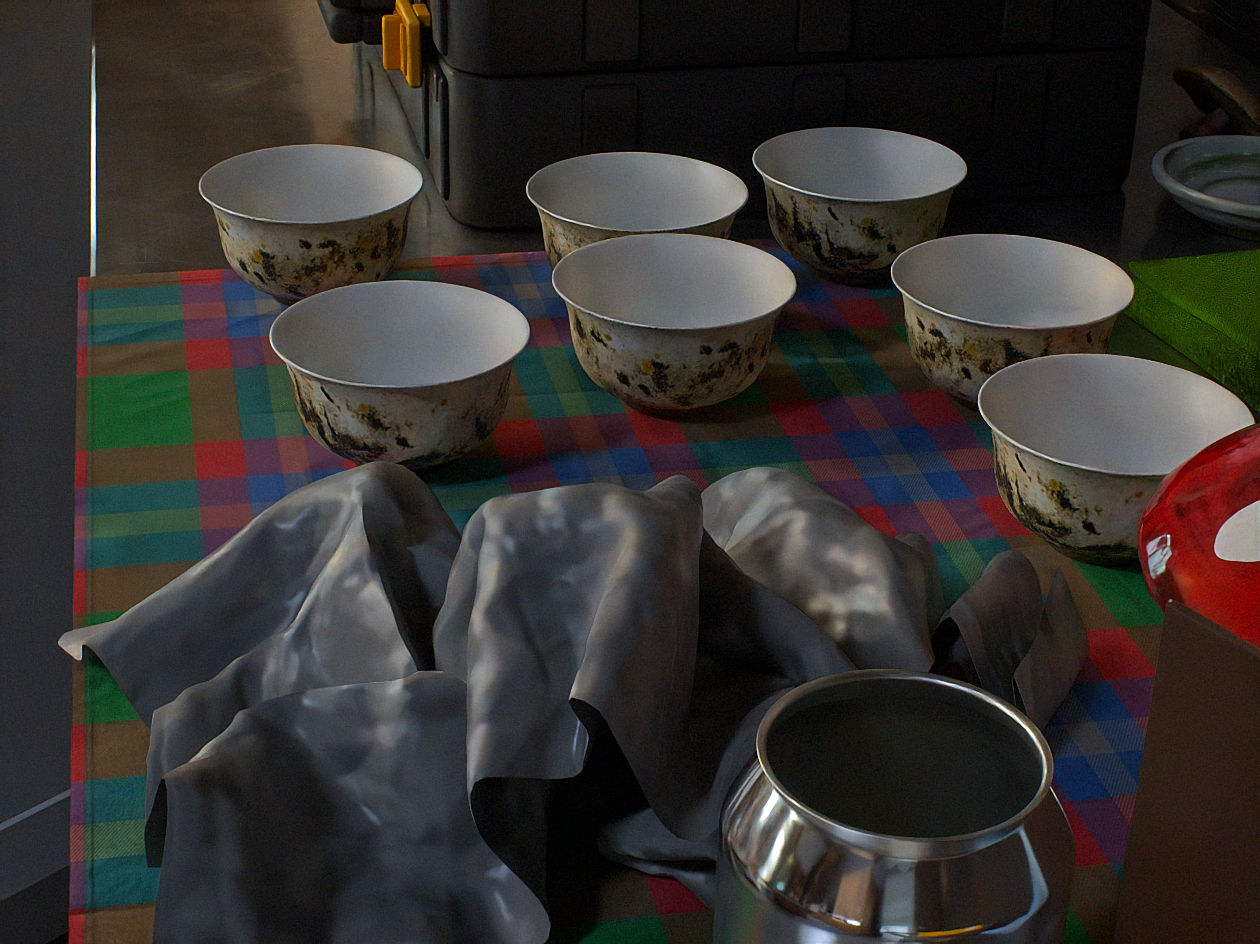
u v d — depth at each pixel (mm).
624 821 550
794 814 401
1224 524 492
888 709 443
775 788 406
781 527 627
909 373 831
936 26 946
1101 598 689
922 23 944
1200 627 444
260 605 617
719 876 421
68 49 1434
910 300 779
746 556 627
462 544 562
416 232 947
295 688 592
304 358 755
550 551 538
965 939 393
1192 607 481
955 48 953
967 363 774
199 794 506
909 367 835
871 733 450
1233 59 1195
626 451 769
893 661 588
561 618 537
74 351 1517
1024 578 644
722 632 571
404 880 546
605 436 779
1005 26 951
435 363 780
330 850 539
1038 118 974
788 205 880
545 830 549
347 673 589
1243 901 453
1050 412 735
